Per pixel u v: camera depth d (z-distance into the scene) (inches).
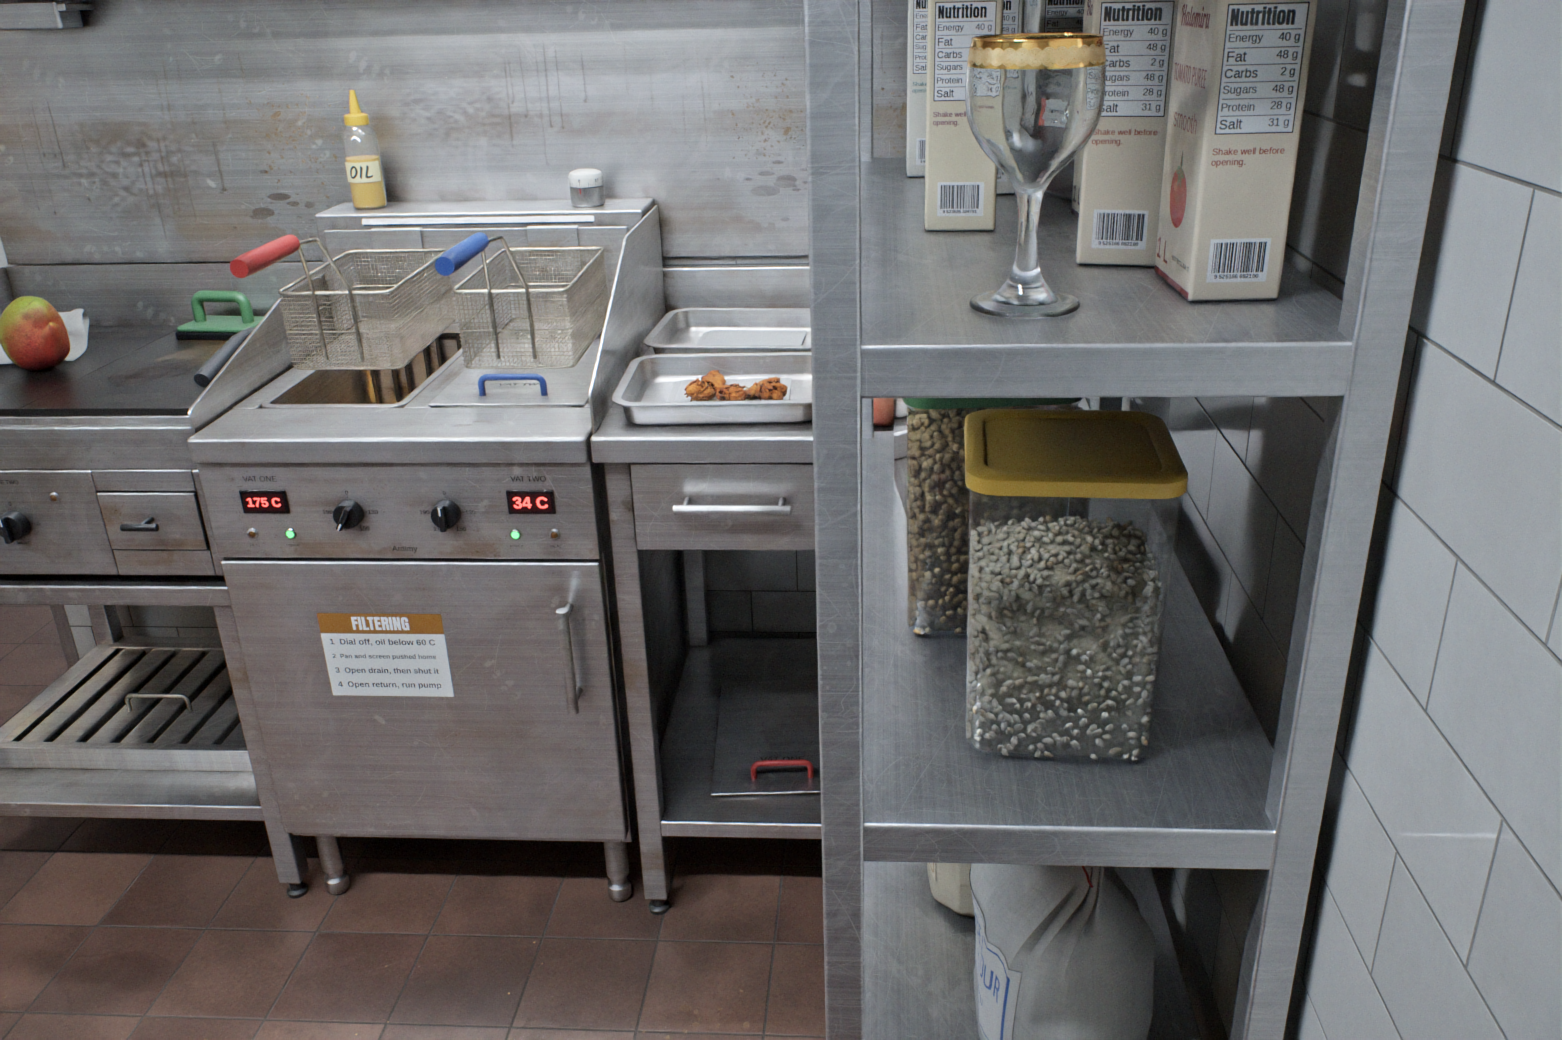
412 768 81.50
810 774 86.49
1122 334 29.65
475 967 82.03
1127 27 33.76
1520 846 24.39
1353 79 33.19
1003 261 37.41
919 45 50.92
